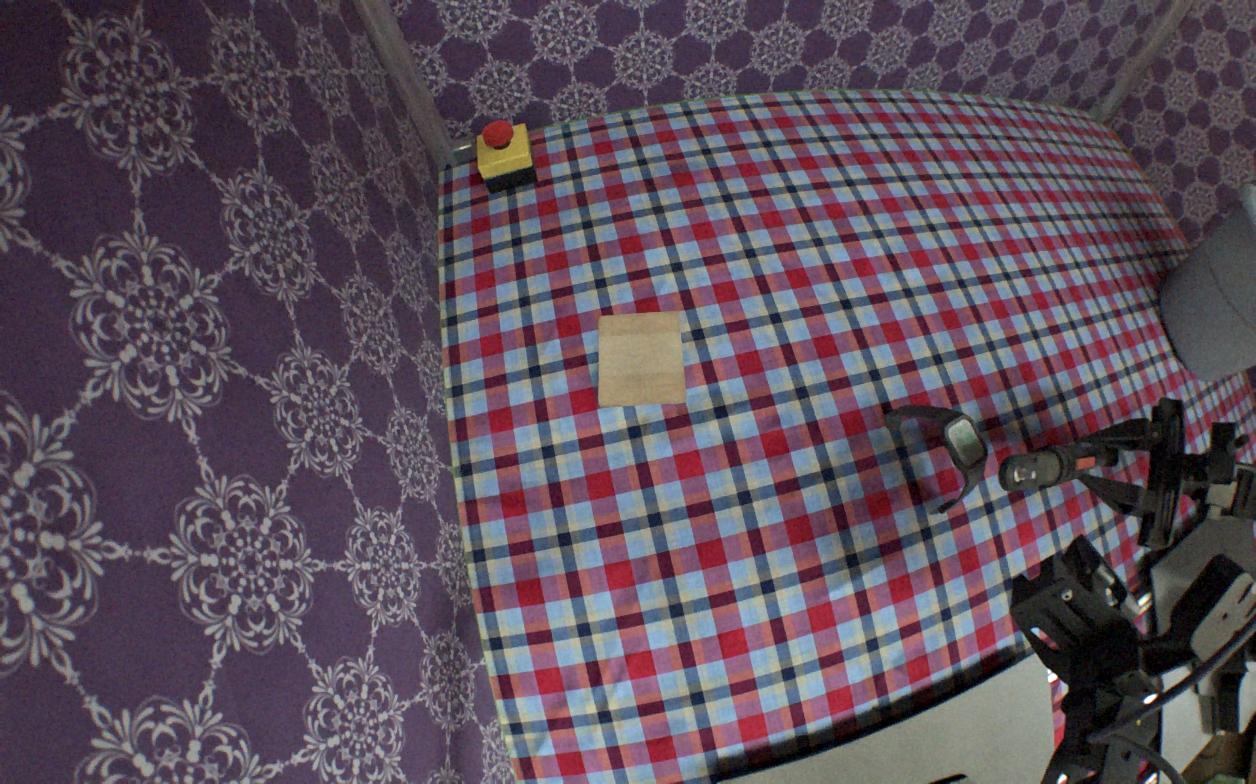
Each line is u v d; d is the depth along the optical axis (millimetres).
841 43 540
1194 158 444
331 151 308
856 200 558
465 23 427
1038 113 633
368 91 381
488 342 516
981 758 328
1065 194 566
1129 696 133
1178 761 260
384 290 389
